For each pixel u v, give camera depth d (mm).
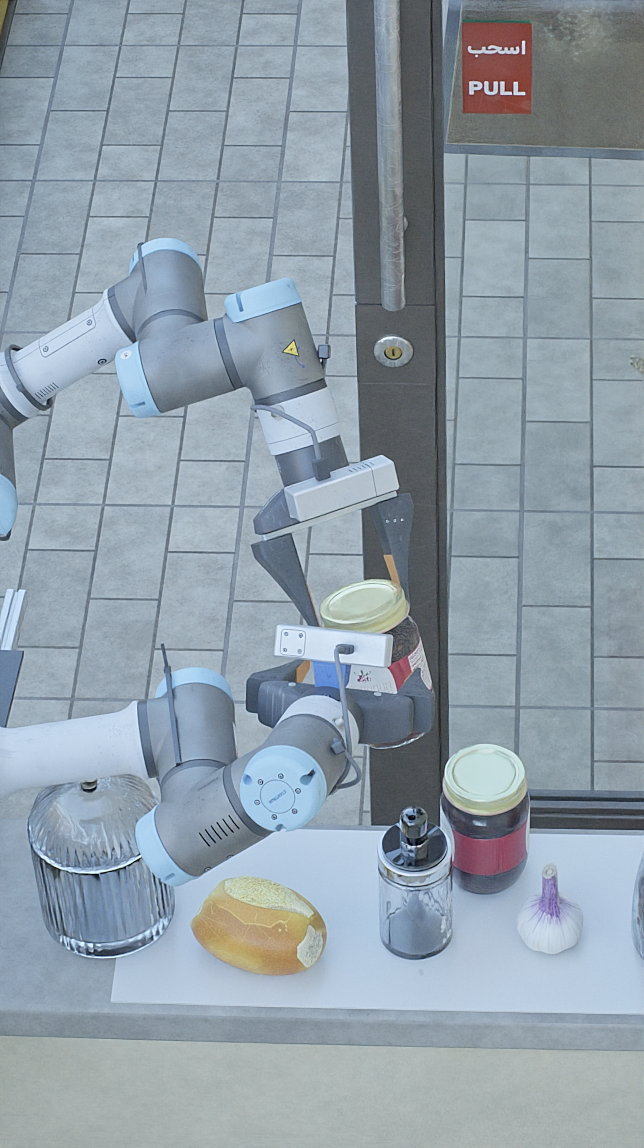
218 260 5326
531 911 3032
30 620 4723
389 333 3634
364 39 3384
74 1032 3032
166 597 4750
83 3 5896
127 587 4768
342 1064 3072
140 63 5748
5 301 5265
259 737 4540
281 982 3029
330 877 3122
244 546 4824
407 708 2702
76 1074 3103
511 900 3094
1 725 3247
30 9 5888
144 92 5682
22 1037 3072
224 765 2634
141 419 5041
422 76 3410
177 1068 3089
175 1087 3108
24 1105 3139
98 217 5421
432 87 3428
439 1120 3119
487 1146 3141
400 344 3637
